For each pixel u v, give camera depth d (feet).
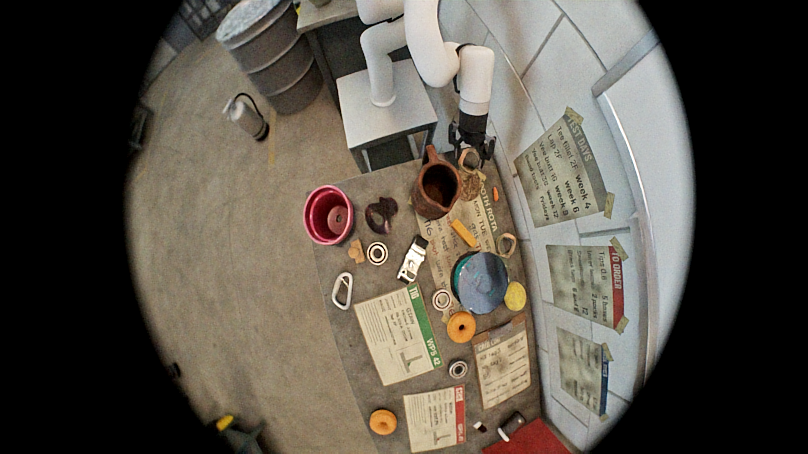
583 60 0.724
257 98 4.978
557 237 1.337
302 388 3.345
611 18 0.439
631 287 0.631
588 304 0.988
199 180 4.281
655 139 0.421
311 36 2.132
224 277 3.768
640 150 0.518
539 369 1.631
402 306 1.724
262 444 2.605
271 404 3.088
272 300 3.801
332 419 3.198
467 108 1.275
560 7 0.703
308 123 4.810
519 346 1.647
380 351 1.614
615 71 0.529
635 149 0.547
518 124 1.565
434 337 1.669
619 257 0.731
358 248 1.773
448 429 1.411
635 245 0.529
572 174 1.071
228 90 5.069
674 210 0.360
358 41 2.652
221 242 3.964
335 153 4.654
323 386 3.422
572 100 0.915
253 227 4.140
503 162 1.984
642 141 0.496
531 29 1.014
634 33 0.359
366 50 1.624
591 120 0.814
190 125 4.712
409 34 0.954
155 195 3.974
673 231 0.366
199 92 5.081
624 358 0.588
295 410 3.146
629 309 0.627
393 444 1.346
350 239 1.840
